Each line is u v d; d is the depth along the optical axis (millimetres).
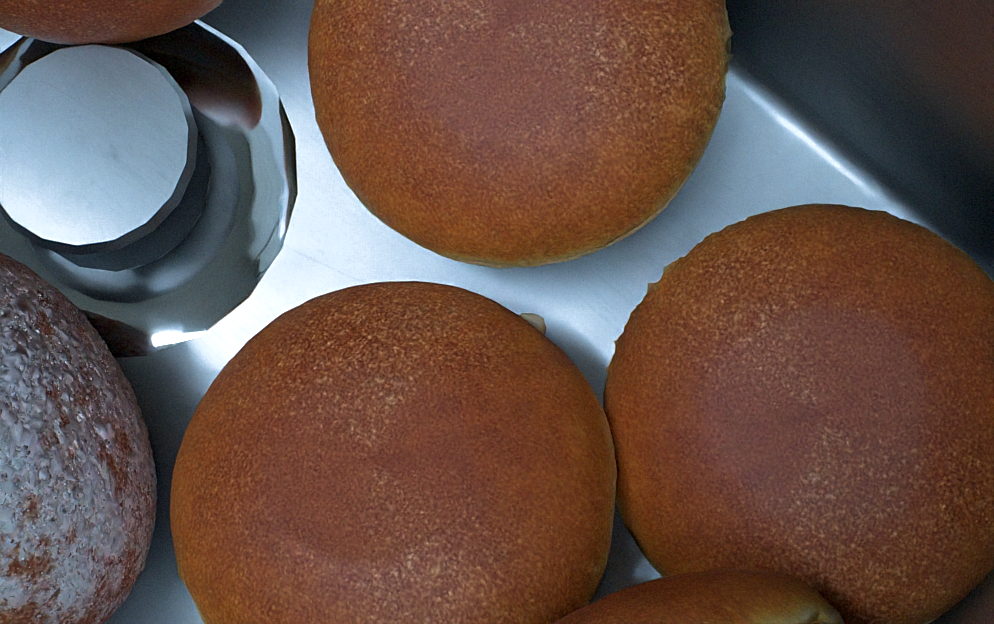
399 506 287
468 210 311
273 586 288
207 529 297
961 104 299
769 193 355
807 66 337
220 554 293
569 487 291
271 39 363
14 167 328
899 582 290
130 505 300
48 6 317
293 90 360
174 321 350
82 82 331
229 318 351
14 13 321
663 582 262
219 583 294
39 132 329
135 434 312
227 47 361
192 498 301
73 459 286
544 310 351
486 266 327
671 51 305
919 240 304
